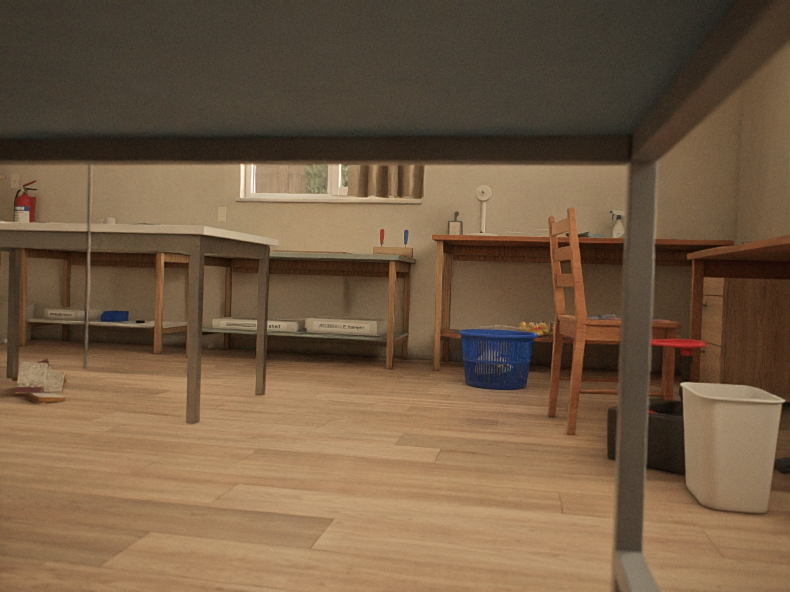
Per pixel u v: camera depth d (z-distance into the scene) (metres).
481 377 3.832
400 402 3.206
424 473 2.031
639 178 0.913
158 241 2.631
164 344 5.385
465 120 0.861
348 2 0.506
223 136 1.009
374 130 0.936
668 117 0.687
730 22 0.488
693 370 3.192
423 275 5.004
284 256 4.457
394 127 0.913
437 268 4.366
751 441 1.744
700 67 0.567
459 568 1.363
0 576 1.261
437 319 4.370
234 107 0.833
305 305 5.175
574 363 2.612
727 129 4.604
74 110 0.876
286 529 1.543
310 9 0.522
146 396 3.144
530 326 4.614
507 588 1.280
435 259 4.986
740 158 4.578
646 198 0.912
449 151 0.959
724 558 1.458
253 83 0.727
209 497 1.747
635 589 0.804
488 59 0.624
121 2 0.520
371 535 1.524
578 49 0.590
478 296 4.931
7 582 1.238
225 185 5.284
